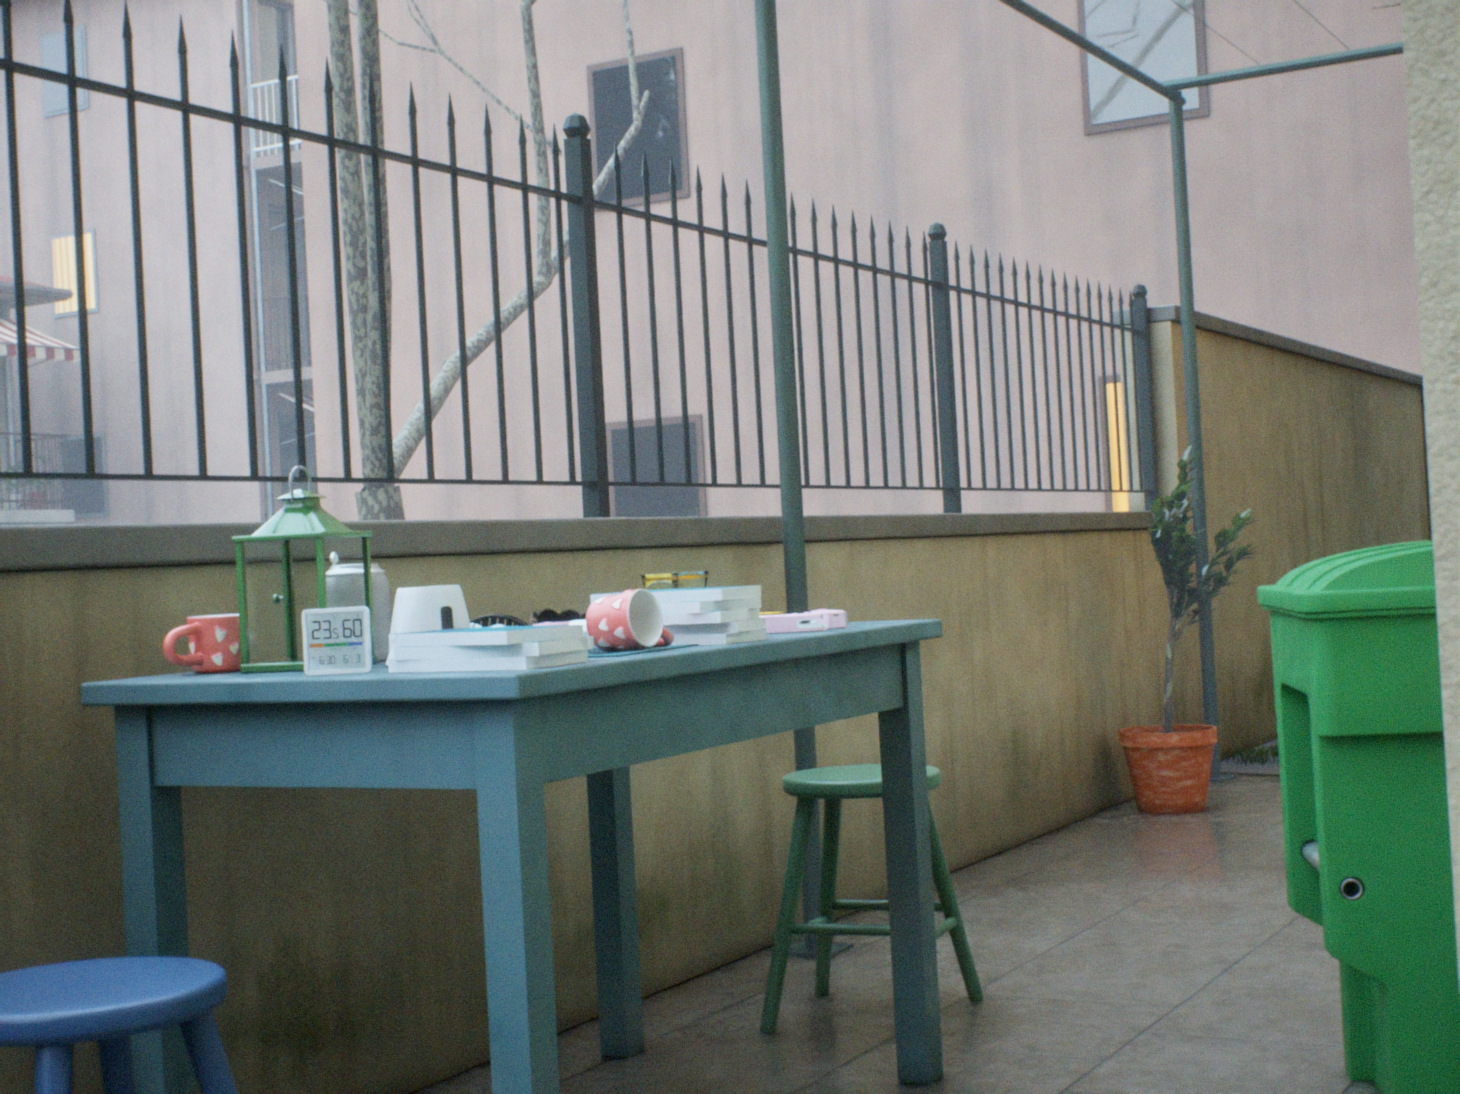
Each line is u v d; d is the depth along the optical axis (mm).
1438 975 2761
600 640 2615
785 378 4358
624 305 4234
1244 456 8097
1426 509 11442
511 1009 2289
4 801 2642
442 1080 3427
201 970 2133
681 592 2762
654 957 4014
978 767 5518
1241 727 7839
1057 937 4370
